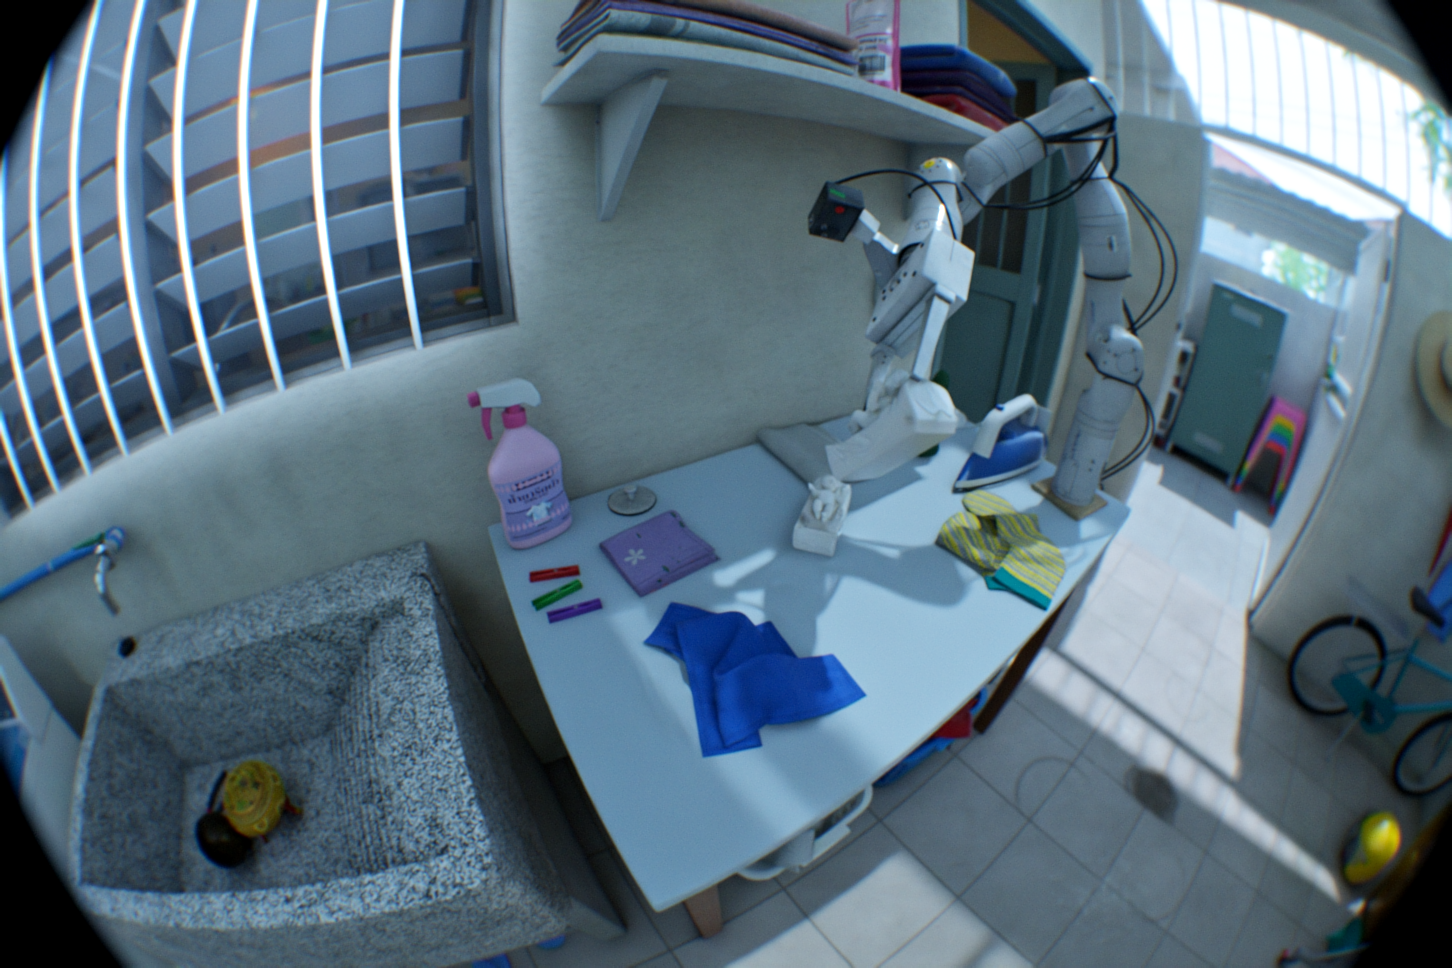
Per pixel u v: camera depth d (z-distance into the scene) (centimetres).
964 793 102.7
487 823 34.9
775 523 76.6
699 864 33.3
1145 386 160.7
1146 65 106.9
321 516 58.0
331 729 57.3
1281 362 194.7
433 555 72.4
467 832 32.7
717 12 40.7
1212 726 98.5
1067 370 192.3
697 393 89.2
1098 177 54.6
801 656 54.5
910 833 94.9
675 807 38.2
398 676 50.0
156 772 28.7
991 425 81.0
